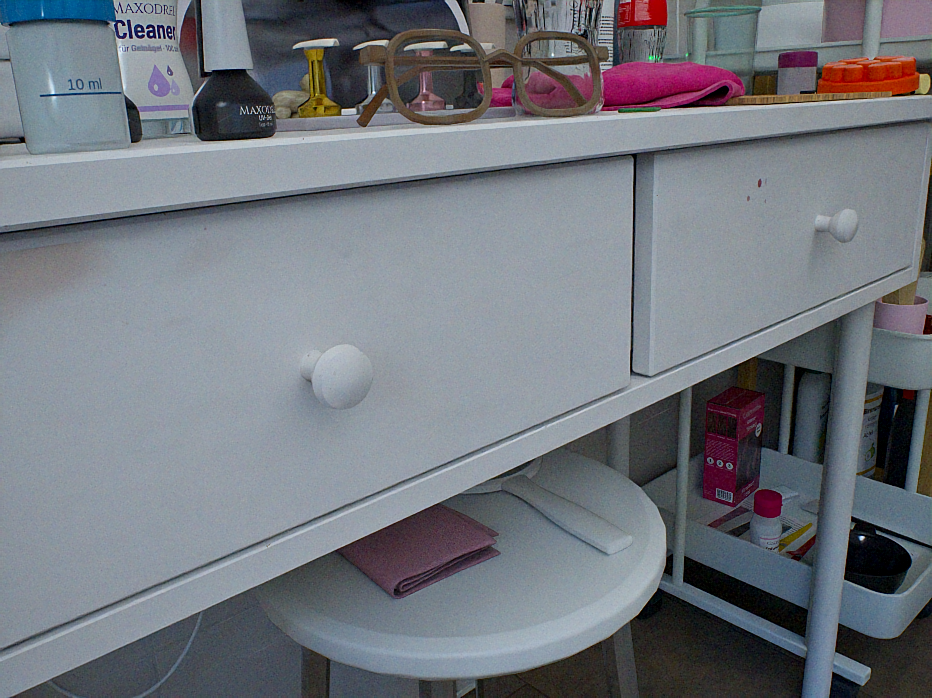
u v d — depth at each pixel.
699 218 0.486
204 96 0.288
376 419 0.346
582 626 0.488
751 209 0.526
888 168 0.668
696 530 1.108
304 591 0.531
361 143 0.300
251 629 0.826
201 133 0.292
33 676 0.266
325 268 0.314
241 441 0.303
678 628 1.184
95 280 0.256
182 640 0.774
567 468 0.691
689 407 1.061
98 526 0.272
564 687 1.076
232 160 0.267
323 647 0.494
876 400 1.311
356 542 0.562
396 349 0.346
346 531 0.346
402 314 0.344
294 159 0.283
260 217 0.291
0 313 0.239
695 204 0.481
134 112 0.322
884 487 1.180
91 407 0.263
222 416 0.296
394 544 0.561
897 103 0.627
